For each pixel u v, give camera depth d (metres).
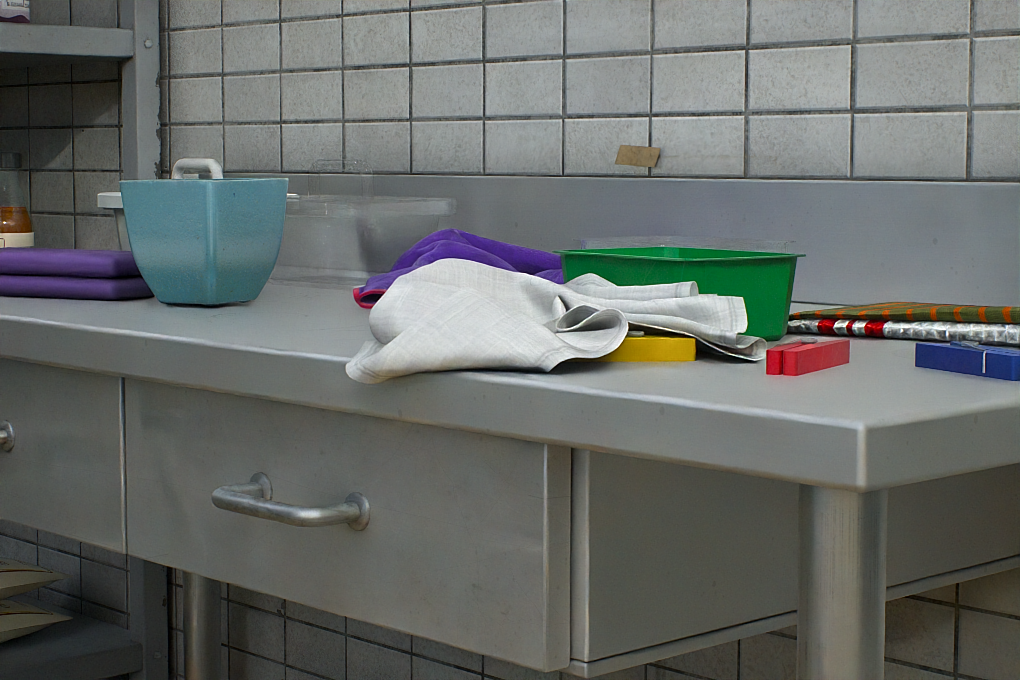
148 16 2.033
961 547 1.185
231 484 1.148
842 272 1.381
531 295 1.083
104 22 2.142
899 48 1.372
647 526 0.987
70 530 1.290
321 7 1.855
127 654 2.076
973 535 1.193
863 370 0.962
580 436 0.893
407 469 1.027
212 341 1.111
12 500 1.346
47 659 2.022
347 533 1.069
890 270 1.351
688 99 1.520
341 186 1.798
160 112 2.071
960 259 1.308
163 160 2.072
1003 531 1.216
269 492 1.117
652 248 1.205
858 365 0.985
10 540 2.372
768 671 1.496
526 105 1.655
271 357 1.067
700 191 1.475
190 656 1.951
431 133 1.749
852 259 1.374
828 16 1.416
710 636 1.028
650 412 0.859
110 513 1.251
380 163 1.804
